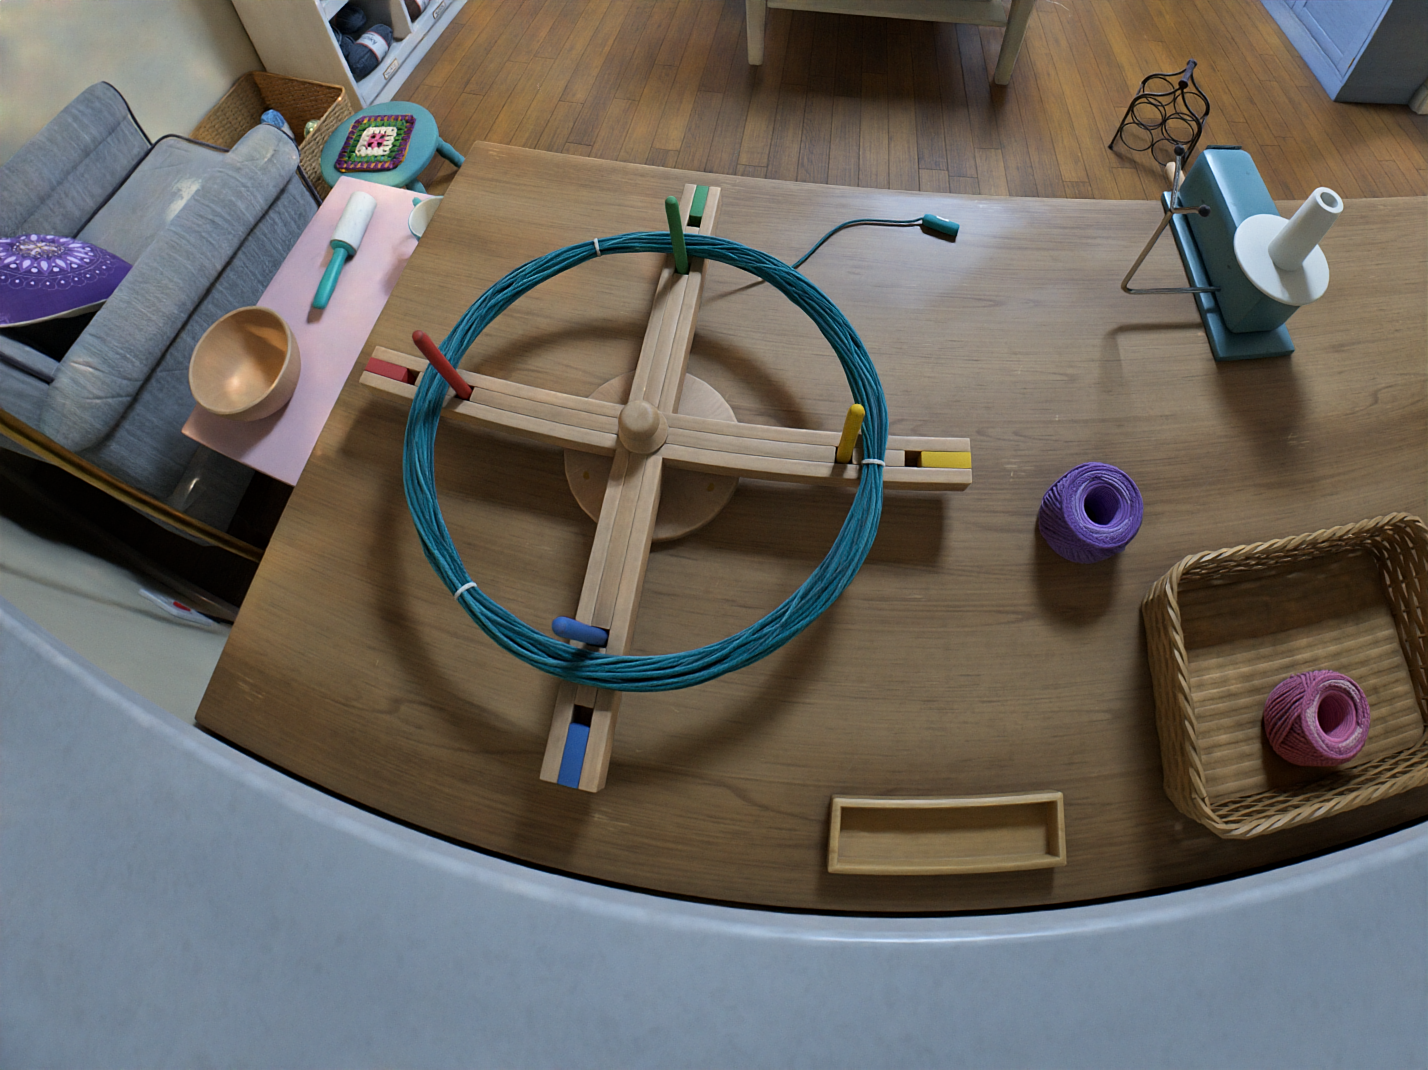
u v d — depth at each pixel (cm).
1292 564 38.2
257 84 155.9
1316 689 26.7
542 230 67.2
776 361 57.2
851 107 193.8
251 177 87.6
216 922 9.0
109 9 108.4
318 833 13.0
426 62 197.9
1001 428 52.0
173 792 12.1
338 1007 8.0
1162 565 40.6
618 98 191.4
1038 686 33.8
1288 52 224.0
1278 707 27.7
